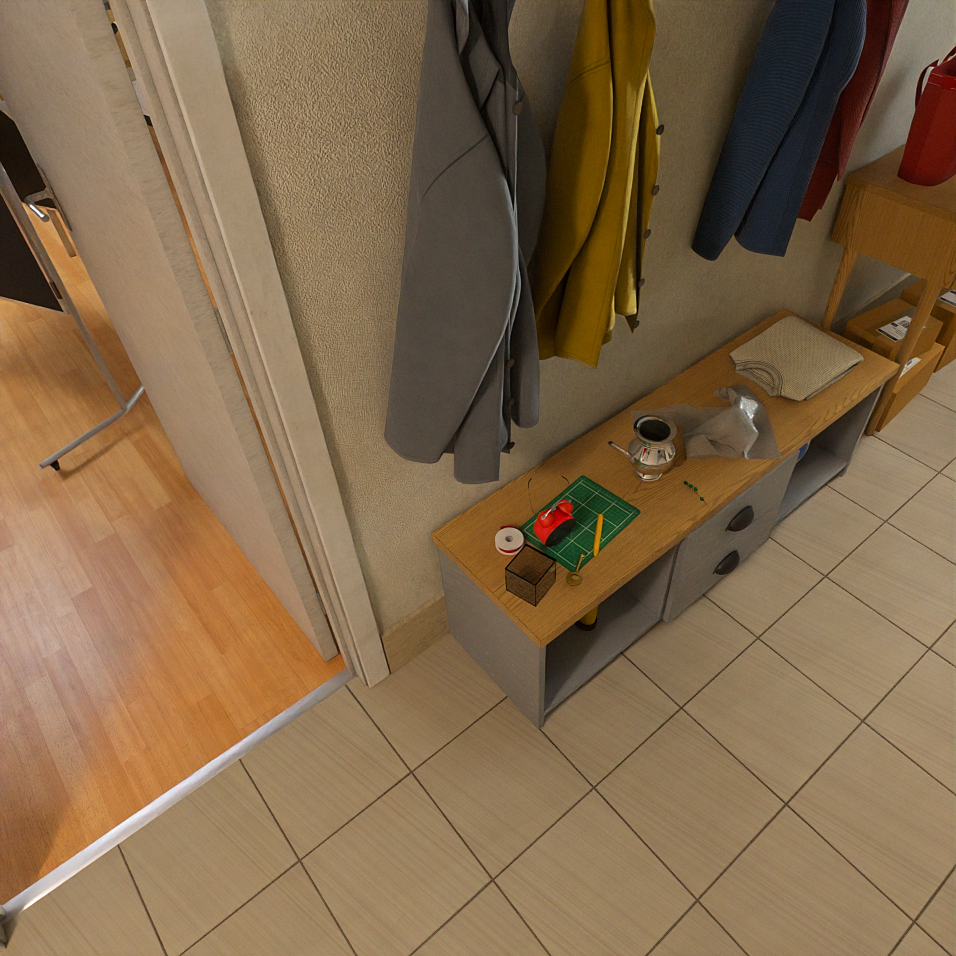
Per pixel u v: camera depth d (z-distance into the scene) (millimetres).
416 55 1064
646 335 1873
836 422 2272
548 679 1855
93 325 3152
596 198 1212
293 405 1255
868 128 2017
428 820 1703
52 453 2615
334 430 1365
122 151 1021
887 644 1952
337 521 1490
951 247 1946
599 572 1617
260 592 2162
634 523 1706
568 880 1603
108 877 1652
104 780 1803
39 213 1633
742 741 1793
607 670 1940
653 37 1092
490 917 1563
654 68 1380
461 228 1067
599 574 1614
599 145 1159
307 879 1630
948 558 2128
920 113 1900
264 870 1647
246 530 1944
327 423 1345
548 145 1317
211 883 1633
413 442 1360
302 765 1805
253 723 1885
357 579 1639
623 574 1611
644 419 1731
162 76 881
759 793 1708
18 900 1626
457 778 1765
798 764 1749
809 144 1536
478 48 937
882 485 2329
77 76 1014
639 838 1656
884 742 1776
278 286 1112
